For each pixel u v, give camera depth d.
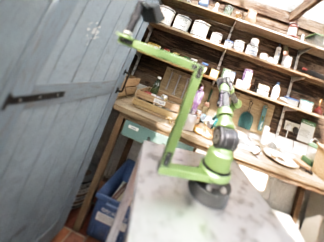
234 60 1.637
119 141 1.494
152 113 1.165
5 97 0.421
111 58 0.864
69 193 0.858
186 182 0.599
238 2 1.729
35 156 0.576
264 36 1.613
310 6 1.336
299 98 1.551
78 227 0.952
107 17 0.726
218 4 1.629
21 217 0.590
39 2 0.475
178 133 0.536
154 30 1.712
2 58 0.441
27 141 0.527
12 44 0.449
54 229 0.813
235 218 0.504
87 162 0.936
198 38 1.430
